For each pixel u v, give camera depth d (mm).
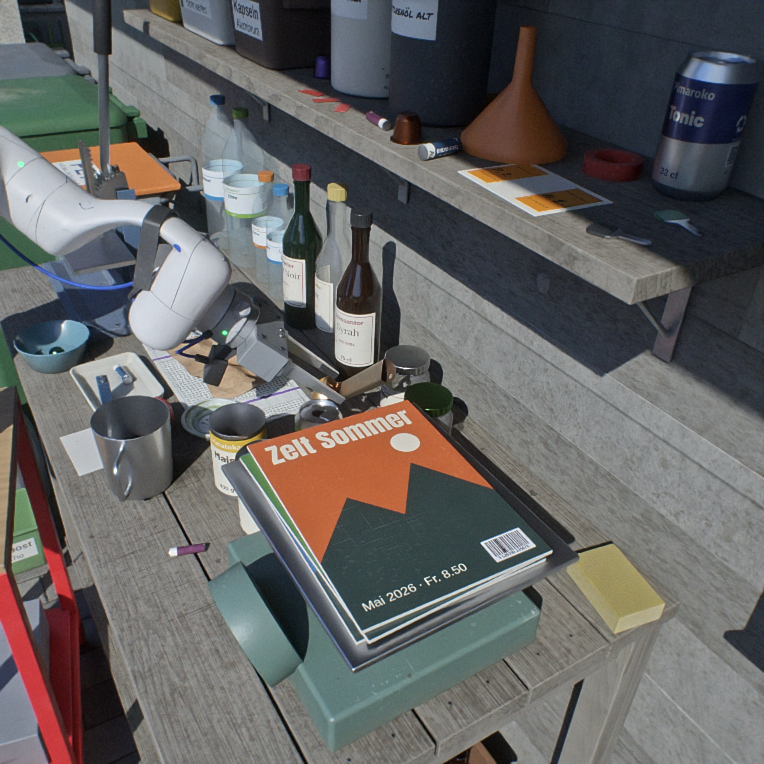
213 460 997
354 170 1314
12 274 1539
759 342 723
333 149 1360
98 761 1571
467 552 717
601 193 670
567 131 839
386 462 824
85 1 2649
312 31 1031
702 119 618
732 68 598
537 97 736
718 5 671
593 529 992
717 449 799
